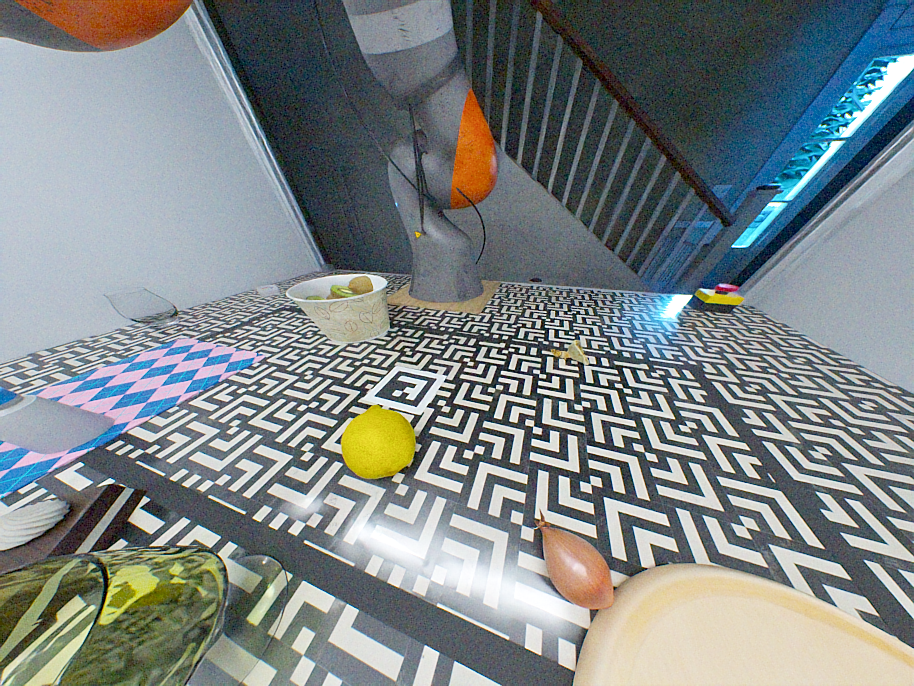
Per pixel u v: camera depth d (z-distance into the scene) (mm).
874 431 286
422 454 269
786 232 2032
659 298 680
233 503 227
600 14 1543
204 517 217
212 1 1401
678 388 356
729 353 434
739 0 1380
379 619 162
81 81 446
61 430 268
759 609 150
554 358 429
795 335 488
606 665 133
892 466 249
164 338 515
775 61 1484
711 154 1836
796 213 1931
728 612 149
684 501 223
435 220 551
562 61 1723
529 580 178
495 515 215
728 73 1562
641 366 404
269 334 524
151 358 444
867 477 240
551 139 2038
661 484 237
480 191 495
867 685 126
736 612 149
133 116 507
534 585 176
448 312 615
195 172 613
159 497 233
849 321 426
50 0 109
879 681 127
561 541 173
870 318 401
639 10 1493
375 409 266
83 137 462
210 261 685
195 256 653
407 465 258
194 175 612
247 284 788
